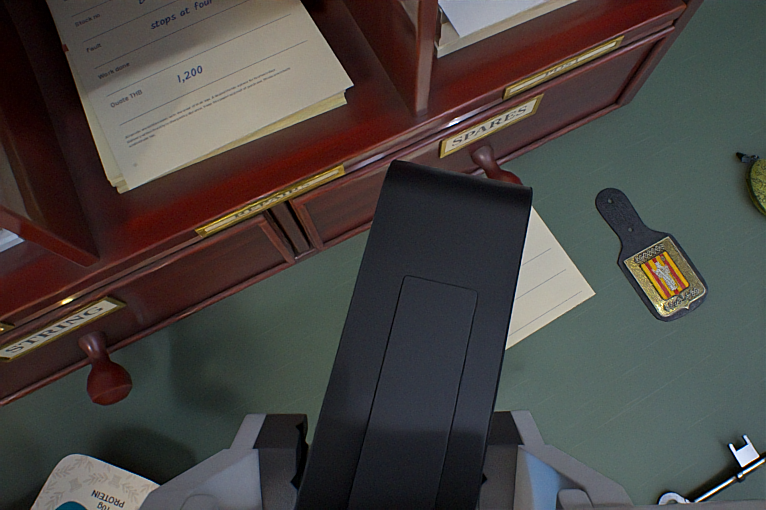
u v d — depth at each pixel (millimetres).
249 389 319
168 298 290
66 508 251
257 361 324
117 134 233
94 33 249
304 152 248
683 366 332
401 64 233
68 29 249
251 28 252
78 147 245
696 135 382
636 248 353
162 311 302
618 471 312
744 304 345
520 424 132
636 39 290
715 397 327
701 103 390
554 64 268
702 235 359
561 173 369
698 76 397
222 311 332
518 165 369
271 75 245
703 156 377
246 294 336
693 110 388
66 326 256
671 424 321
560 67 272
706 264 353
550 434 317
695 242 357
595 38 273
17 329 232
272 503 124
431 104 258
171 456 306
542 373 328
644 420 322
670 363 332
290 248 316
